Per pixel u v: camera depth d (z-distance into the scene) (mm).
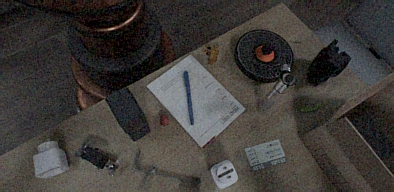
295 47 708
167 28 1602
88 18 487
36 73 1383
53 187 498
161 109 590
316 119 618
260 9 1751
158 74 628
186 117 580
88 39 674
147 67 810
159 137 561
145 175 524
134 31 697
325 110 631
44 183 499
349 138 432
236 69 657
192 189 522
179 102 594
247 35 664
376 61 1065
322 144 524
